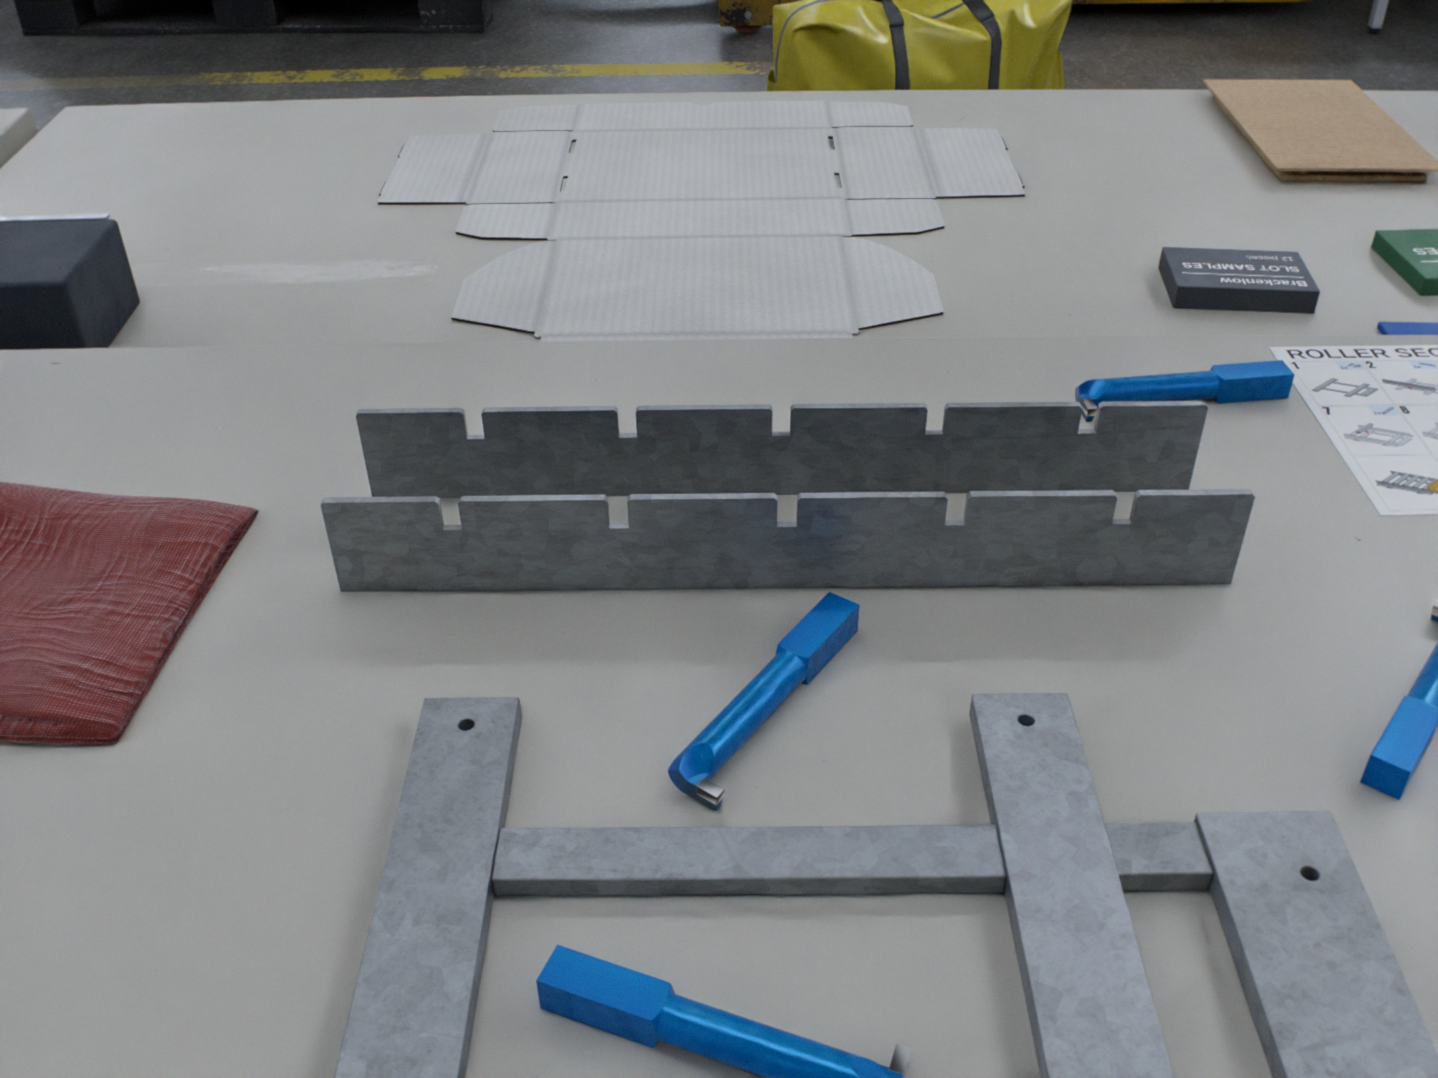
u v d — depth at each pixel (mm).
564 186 1267
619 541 626
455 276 1124
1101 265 1124
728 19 4115
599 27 4239
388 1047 441
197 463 733
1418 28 4182
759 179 1266
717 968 478
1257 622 618
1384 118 1341
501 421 675
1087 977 458
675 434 680
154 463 734
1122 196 1234
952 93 1450
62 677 588
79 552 661
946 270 1120
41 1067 448
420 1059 437
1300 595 633
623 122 1387
